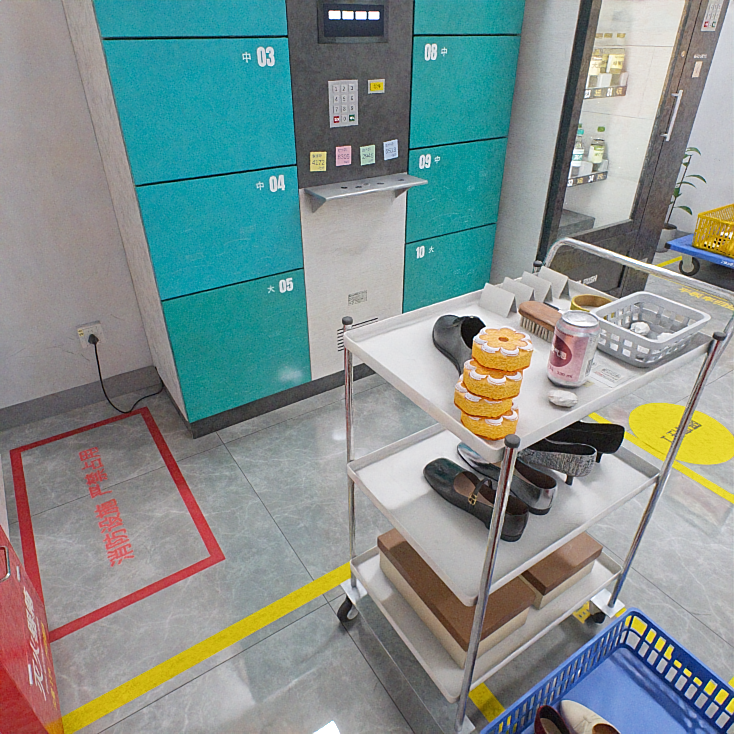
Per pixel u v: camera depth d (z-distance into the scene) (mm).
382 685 1276
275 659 1330
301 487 1834
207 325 1834
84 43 1512
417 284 2293
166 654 1342
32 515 1732
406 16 1732
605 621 1411
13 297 1916
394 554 1224
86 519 1717
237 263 1792
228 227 1718
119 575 1539
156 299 1760
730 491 1807
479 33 1906
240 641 1370
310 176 1800
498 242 2500
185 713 1225
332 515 1727
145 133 1468
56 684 1280
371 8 1654
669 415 2166
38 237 1875
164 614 1435
